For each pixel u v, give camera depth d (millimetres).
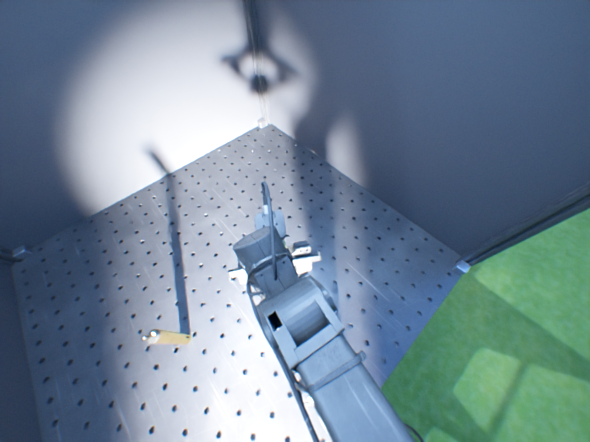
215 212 757
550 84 331
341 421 159
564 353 1202
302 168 858
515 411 1081
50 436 461
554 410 1080
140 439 454
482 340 1246
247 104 905
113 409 481
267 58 777
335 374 174
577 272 1435
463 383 1145
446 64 410
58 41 485
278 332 196
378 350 525
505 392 1121
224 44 709
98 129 628
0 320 543
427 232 690
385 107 551
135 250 688
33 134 548
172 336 470
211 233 713
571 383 1133
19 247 675
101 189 733
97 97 584
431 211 631
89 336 561
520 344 1230
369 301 585
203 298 603
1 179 560
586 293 1365
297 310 206
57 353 542
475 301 1358
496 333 1262
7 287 615
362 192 785
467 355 1210
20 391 481
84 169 666
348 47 532
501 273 1446
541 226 423
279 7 614
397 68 477
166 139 773
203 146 890
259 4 661
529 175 414
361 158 717
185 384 501
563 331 1258
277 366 514
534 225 436
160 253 680
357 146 699
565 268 1451
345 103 636
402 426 155
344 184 808
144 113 679
